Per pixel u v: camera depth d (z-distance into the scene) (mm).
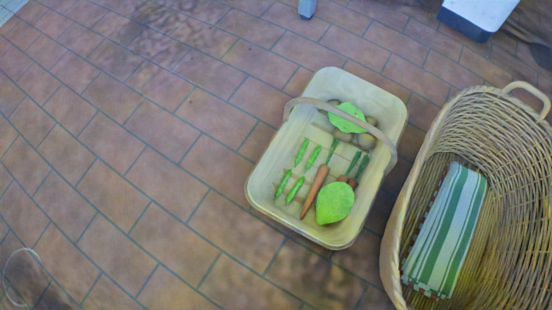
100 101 844
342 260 677
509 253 591
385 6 1014
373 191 636
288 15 980
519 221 612
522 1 1100
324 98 821
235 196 736
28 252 660
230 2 1007
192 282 654
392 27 970
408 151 786
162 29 957
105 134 799
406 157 779
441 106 846
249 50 915
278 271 667
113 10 1008
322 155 775
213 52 912
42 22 1005
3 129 807
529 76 913
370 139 758
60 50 935
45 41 959
